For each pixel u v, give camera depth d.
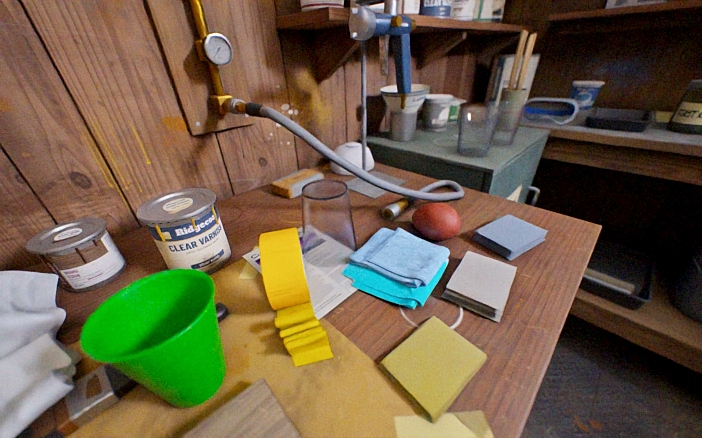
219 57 0.447
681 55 0.918
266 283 0.274
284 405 0.237
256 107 0.417
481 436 0.212
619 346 1.172
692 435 0.898
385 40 0.452
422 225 0.416
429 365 0.253
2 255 0.402
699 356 0.831
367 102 0.820
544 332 0.288
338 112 0.755
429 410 0.222
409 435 0.214
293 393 0.245
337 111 0.751
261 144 0.628
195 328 0.193
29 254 0.422
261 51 0.556
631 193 1.142
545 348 0.273
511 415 0.224
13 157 0.377
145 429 0.225
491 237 0.406
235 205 0.567
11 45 0.343
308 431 0.219
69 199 0.432
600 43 1.037
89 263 0.354
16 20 0.339
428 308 0.321
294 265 0.280
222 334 0.300
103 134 0.433
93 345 0.179
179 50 0.453
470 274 0.339
